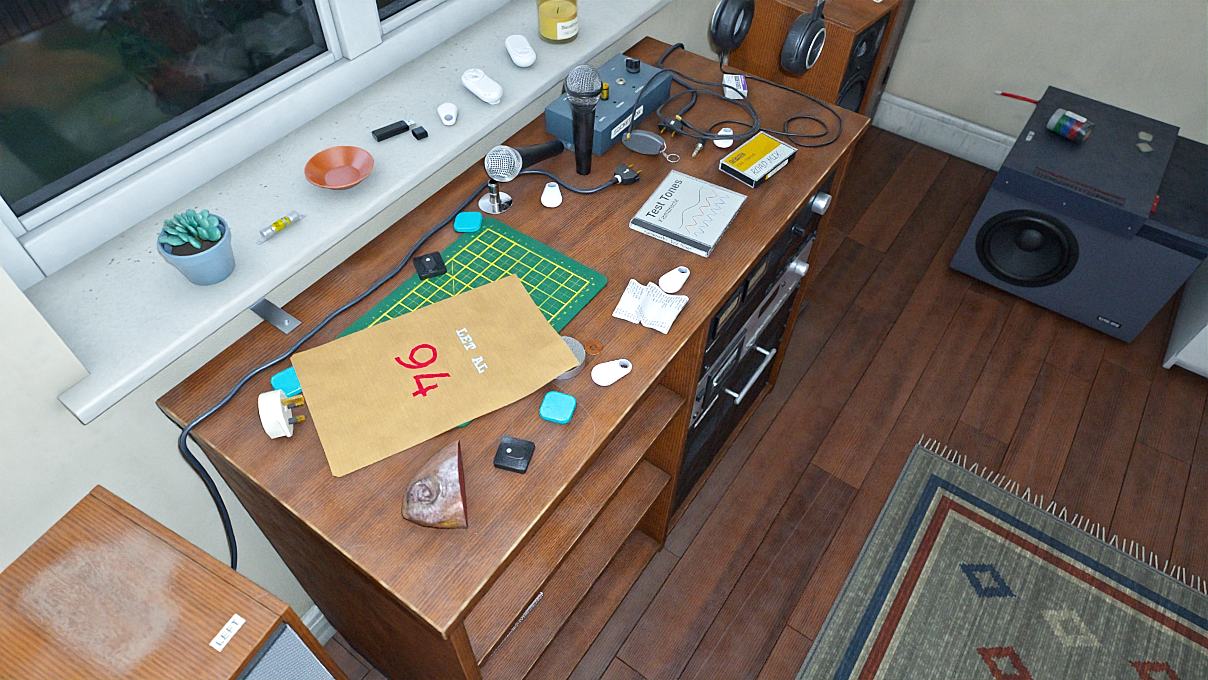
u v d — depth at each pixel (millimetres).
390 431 857
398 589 741
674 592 1619
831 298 2186
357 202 1022
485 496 808
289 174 1058
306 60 1120
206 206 1011
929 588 1629
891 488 1790
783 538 1703
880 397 1960
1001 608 1603
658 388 1176
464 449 845
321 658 777
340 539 774
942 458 1840
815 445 1863
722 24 1189
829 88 1465
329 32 1117
